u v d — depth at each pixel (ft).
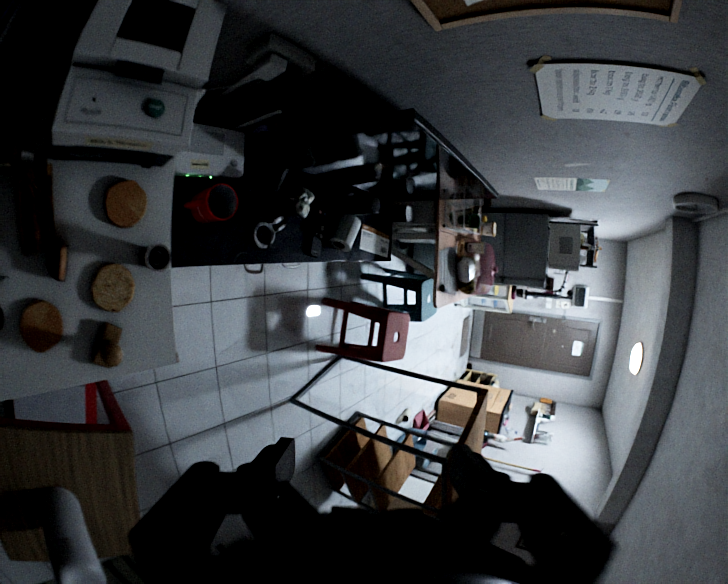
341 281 6.416
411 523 0.256
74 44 0.629
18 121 0.476
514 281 7.136
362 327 7.224
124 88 0.720
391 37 1.391
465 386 5.000
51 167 0.730
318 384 6.119
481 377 14.548
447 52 1.491
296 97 2.187
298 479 5.799
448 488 3.978
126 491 1.309
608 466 7.525
